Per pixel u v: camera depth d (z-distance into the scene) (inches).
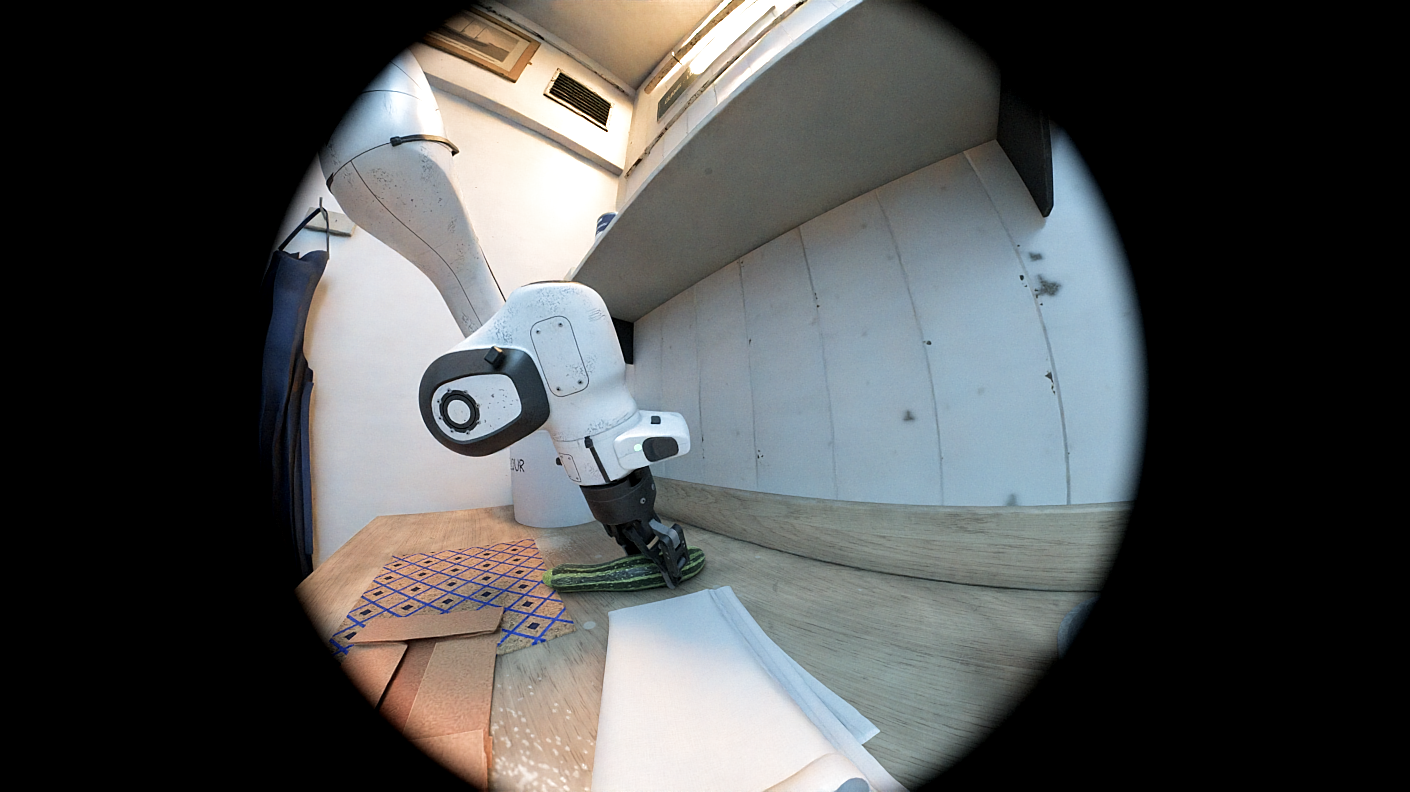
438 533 15.20
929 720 3.38
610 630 6.97
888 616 7.57
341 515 14.17
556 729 4.05
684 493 21.40
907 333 11.70
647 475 9.98
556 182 34.67
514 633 7.24
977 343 9.32
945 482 9.92
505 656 6.15
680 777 2.14
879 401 12.58
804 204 14.46
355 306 16.81
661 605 8.69
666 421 9.89
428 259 7.34
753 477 17.93
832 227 14.80
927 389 10.91
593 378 7.69
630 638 6.29
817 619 8.31
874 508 11.36
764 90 7.98
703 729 3.07
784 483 16.18
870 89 7.25
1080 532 5.10
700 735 2.95
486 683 4.83
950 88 6.17
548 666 6.12
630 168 38.55
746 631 6.75
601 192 40.87
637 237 17.25
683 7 28.50
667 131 32.33
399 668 4.20
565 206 35.65
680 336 25.11
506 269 28.96
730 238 17.85
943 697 3.81
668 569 9.78
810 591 10.25
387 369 19.04
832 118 8.89
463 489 23.04
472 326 9.43
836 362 14.44
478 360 6.16
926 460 10.66
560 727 4.13
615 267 20.54
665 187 13.21
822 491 14.35
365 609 5.88
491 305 9.54
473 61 21.64
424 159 4.85
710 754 2.54
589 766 3.26
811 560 13.14
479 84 23.27
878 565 10.74
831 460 14.18
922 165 10.37
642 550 10.05
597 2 26.69
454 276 8.40
